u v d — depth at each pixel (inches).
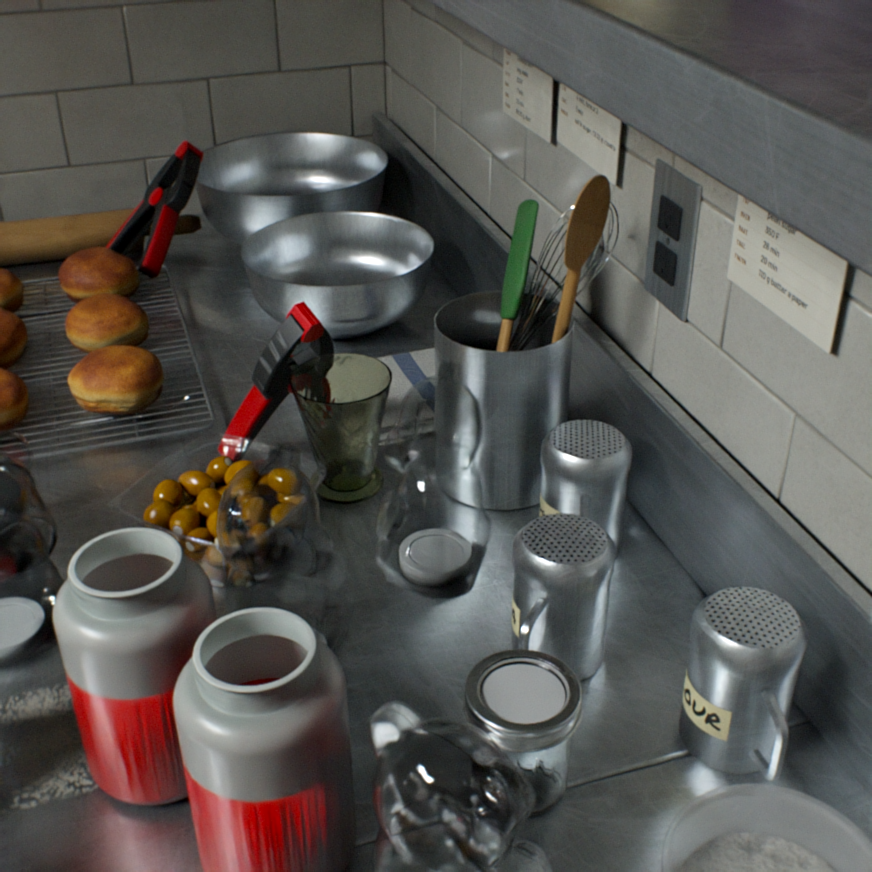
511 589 36.32
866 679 28.47
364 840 28.22
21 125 60.21
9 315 47.73
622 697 32.25
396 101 63.70
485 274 50.90
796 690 31.74
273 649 26.90
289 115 64.42
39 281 55.61
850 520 29.82
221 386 47.67
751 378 33.30
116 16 58.99
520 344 40.20
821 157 8.72
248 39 61.63
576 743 30.81
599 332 41.22
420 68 58.44
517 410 37.78
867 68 9.80
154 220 55.87
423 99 58.86
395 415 44.52
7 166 61.03
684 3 12.14
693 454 35.12
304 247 54.71
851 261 8.60
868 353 27.93
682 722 30.63
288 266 54.38
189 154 56.61
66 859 27.77
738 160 9.81
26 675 33.18
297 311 38.51
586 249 36.49
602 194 35.38
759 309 32.21
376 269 54.96
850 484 29.55
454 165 55.90
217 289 55.92
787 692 28.72
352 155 62.58
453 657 33.69
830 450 30.13
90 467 42.51
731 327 33.82
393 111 64.63
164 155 63.36
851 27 11.13
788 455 32.23
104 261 52.23
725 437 35.27
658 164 35.98
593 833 28.30
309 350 40.79
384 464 42.54
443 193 54.73
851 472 29.42
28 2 57.37
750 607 30.37
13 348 47.21
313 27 62.38
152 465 42.60
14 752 30.68
